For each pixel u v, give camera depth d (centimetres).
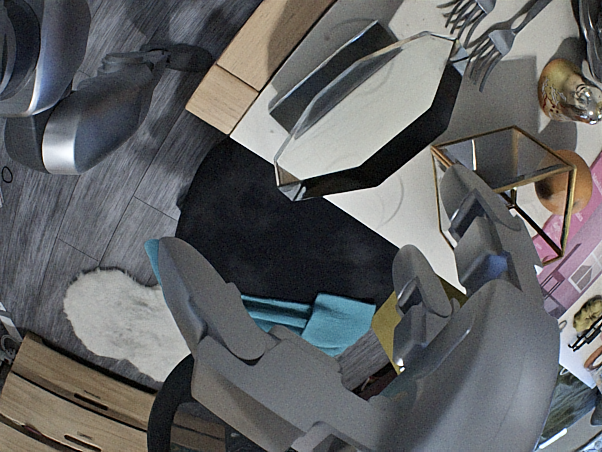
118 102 39.7
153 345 144.0
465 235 14.8
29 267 121.7
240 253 68.8
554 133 33.7
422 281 18.9
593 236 42.5
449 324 11.5
